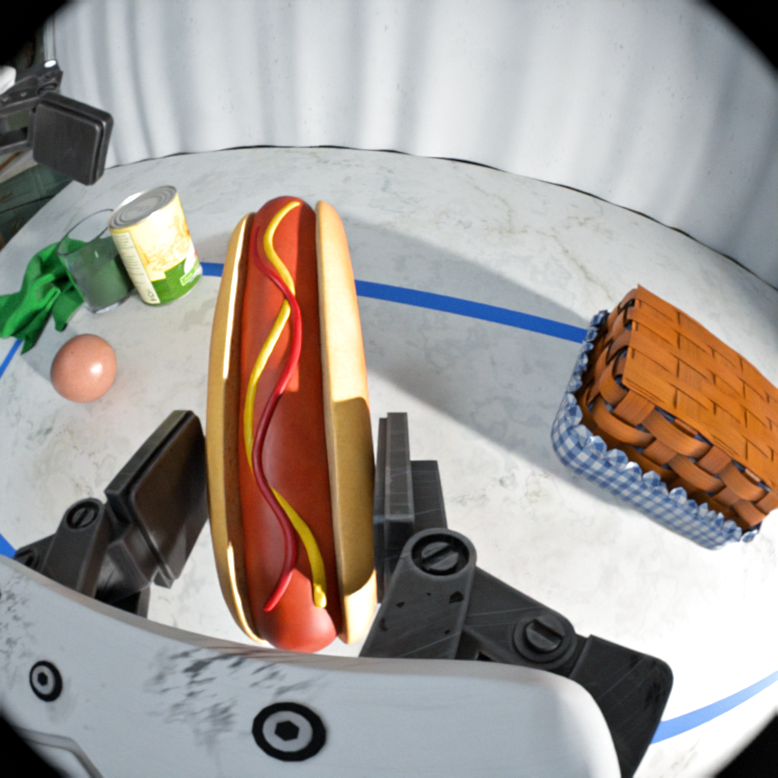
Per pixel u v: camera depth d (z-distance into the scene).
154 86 0.455
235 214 0.432
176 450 0.085
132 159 0.598
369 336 0.320
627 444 0.216
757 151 0.291
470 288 0.360
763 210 0.380
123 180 0.548
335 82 0.465
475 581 0.058
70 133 0.068
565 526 0.234
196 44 0.382
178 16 0.322
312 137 0.555
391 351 0.312
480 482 0.252
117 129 0.525
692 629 0.178
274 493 0.086
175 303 0.339
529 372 0.306
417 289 0.355
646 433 0.201
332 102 0.498
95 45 0.322
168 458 0.081
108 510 0.068
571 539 0.229
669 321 0.227
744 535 0.174
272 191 0.466
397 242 0.397
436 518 0.072
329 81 0.465
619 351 0.222
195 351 0.306
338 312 0.105
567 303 0.358
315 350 0.108
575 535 0.230
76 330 0.320
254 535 0.085
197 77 0.443
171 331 0.319
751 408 0.186
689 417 0.181
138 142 0.569
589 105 0.400
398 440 0.084
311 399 0.100
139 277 0.302
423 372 0.301
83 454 0.244
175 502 0.083
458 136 0.516
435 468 0.087
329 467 0.098
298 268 0.111
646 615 0.192
